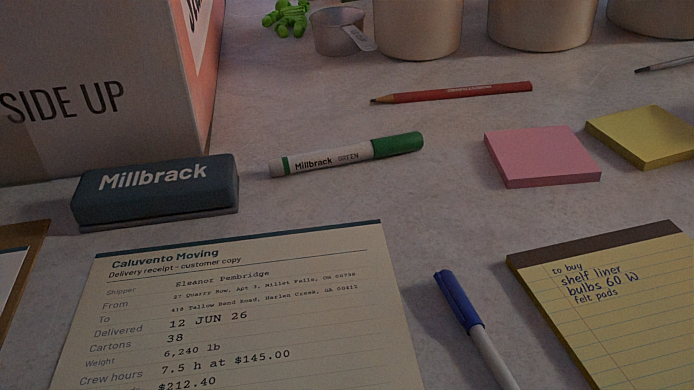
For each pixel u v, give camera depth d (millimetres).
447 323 360
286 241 431
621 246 396
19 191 508
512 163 479
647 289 363
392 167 503
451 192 469
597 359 324
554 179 464
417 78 641
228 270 409
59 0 428
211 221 457
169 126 503
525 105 577
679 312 347
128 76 470
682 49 660
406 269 400
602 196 453
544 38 661
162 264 419
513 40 678
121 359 352
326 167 509
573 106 570
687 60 614
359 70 667
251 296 388
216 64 671
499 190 467
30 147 494
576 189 462
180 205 450
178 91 485
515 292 377
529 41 668
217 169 462
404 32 654
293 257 416
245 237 437
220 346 355
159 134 506
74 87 469
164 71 472
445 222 439
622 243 398
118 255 430
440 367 334
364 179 491
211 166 466
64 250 439
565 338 337
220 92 643
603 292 363
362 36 641
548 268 383
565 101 579
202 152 527
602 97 581
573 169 467
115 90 475
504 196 460
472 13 794
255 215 460
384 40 678
